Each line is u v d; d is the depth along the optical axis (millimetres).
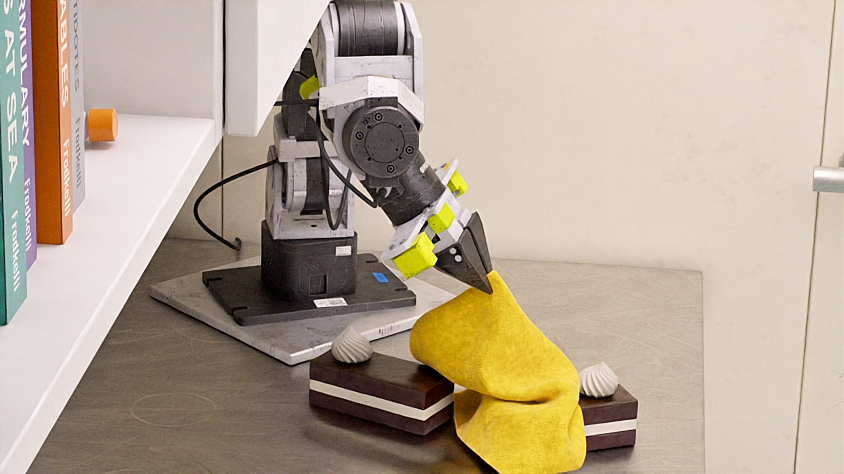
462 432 2131
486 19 2481
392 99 1981
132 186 1231
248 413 2176
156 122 1330
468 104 2513
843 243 2521
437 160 2536
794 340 2561
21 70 1084
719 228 2529
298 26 1497
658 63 2478
